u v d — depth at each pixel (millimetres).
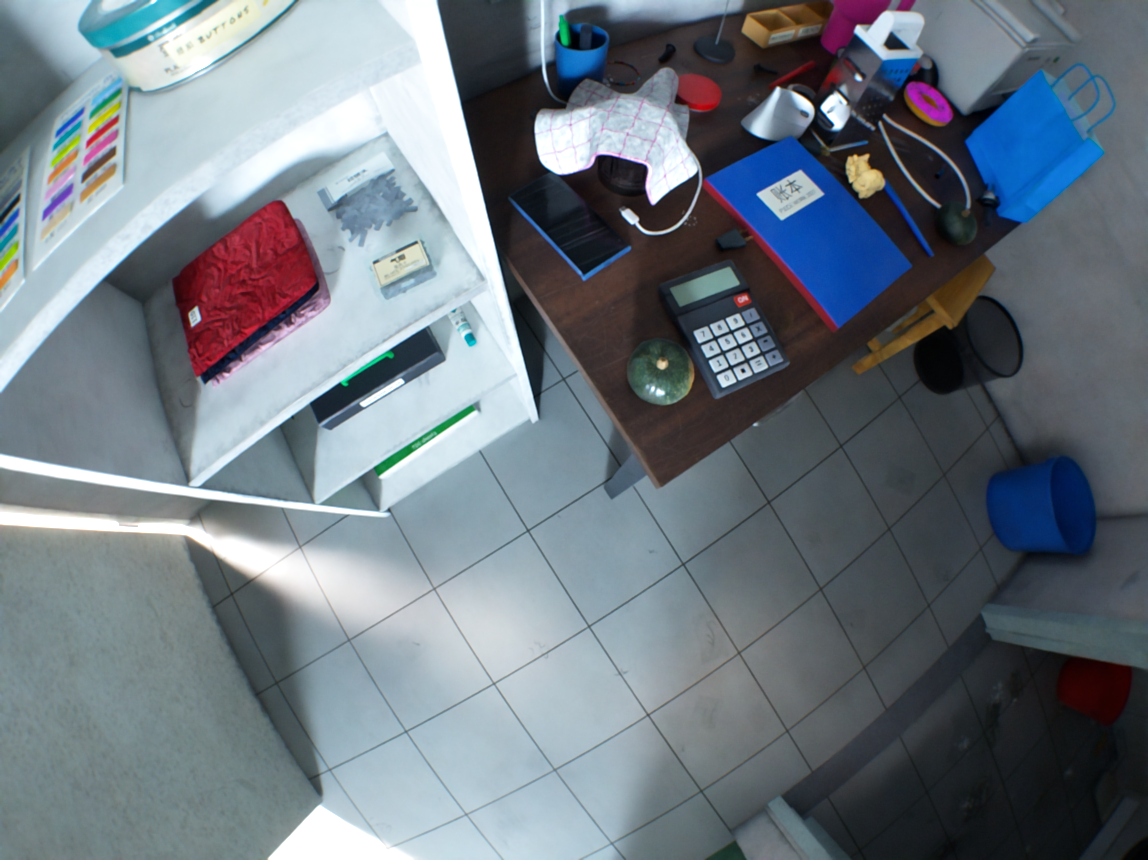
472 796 1109
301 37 226
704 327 521
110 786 534
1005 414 1301
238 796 823
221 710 962
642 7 592
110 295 459
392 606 1196
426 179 512
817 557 1237
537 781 1122
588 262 544
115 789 540
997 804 1081
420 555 1221
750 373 512
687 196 575
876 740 1139
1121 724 1057
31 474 592
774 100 549
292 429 847
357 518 1234
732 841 1090
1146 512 851
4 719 399
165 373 513
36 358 299
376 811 1089
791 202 561
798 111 562
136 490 904
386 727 1137
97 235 199
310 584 1199
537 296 545
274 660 1157
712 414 525
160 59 193
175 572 1085
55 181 208
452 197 425
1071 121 389
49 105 230
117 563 882
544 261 553
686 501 1258
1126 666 963
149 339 522
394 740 1132
